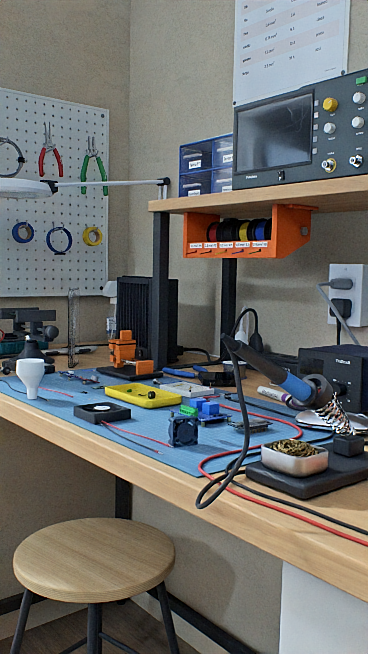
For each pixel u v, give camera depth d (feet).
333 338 4.067
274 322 4.473
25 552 3.965
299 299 4.280
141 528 4.363
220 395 3.326
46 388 3.488
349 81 2.929
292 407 3.067
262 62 4.430
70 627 5.661
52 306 5.483
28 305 5.339
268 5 4.361
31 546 4.051
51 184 4.636
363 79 2.854
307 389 1.993
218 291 4.934
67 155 5.366
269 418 2.873
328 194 2.976
